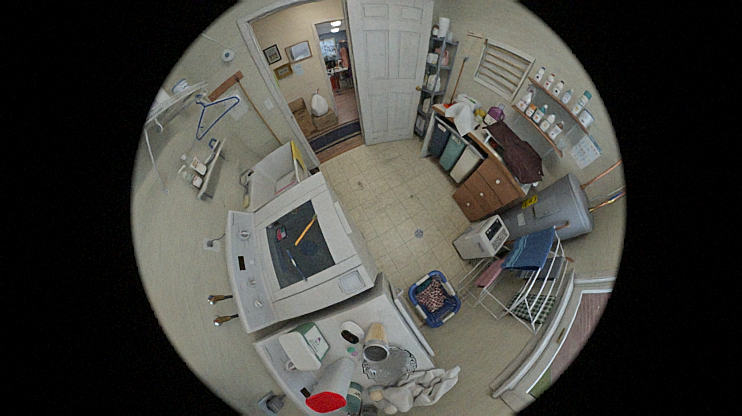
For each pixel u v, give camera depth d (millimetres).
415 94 1285
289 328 379
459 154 1247
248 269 417
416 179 1728
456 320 823
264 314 346
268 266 493
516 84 443
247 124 765
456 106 851
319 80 1594
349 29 489
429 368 287
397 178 1742
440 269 1273
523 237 641
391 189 1678
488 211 1091
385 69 942
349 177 1777
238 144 772
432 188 1667
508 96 600
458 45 597
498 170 804
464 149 1190
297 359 224
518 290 571
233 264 356
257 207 760
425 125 1707
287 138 1217
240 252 423
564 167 396
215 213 420
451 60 819
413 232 1455
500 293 723
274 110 857
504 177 773
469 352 410
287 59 957
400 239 1431
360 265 509
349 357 333
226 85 331
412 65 912
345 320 413
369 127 1680
